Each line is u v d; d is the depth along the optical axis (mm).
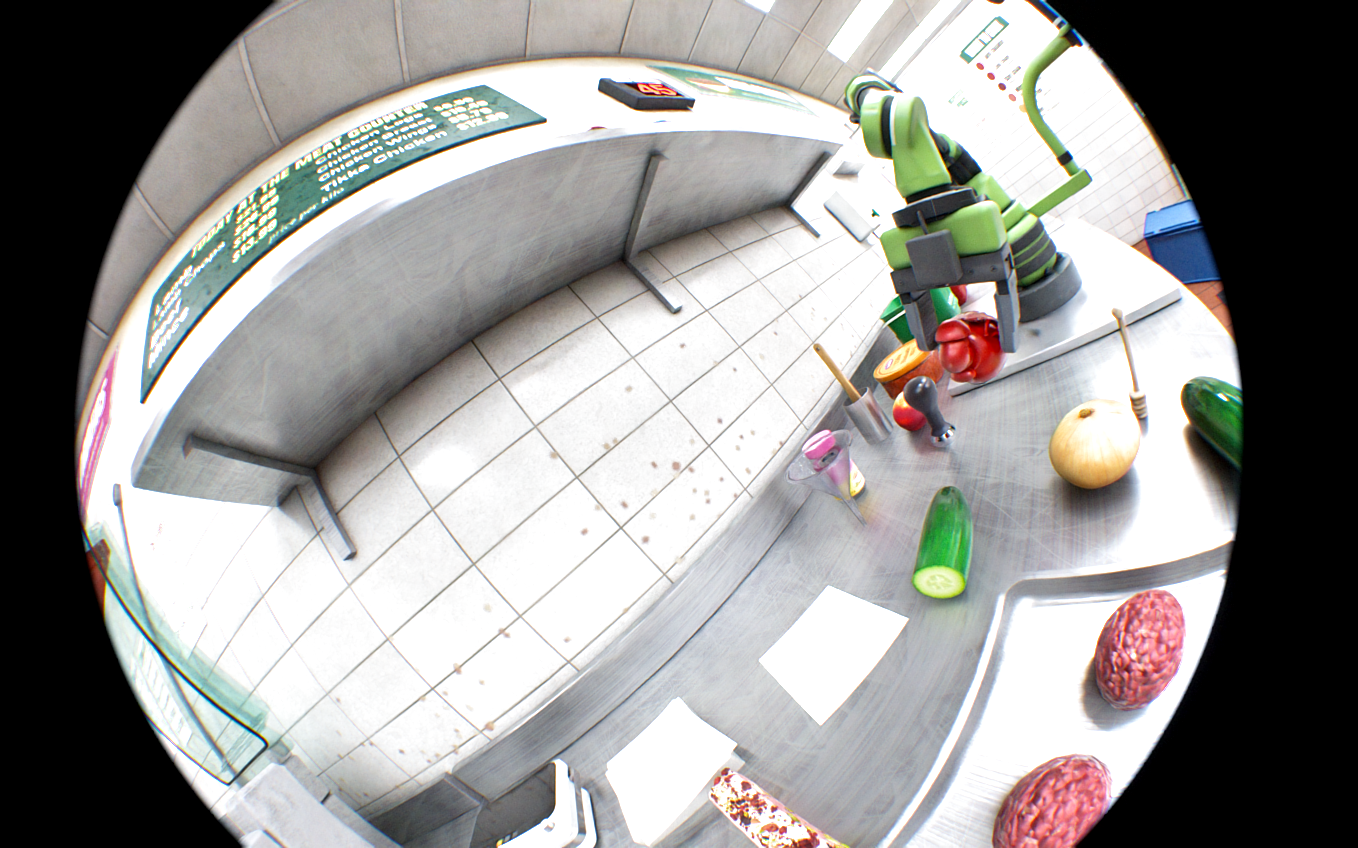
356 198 411
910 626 188
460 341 418
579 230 401
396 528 345
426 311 315
